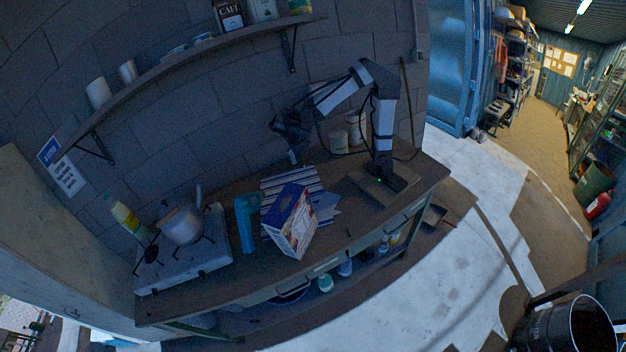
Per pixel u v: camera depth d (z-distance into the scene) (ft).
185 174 2.504
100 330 1.562
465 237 3.953
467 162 5.884
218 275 1.799
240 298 1.594
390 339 2.779
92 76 1.066
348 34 2.400
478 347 1.808
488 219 4.026
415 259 4.022
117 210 1.760
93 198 1.758
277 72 2.341
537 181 4.021
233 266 1.870
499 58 4.904
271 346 3.088
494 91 6.557
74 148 1.268
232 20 1.447
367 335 2.985
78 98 1.050
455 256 3.697
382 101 1.641
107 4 0.697
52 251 0.851
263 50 2.098
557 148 4.531
